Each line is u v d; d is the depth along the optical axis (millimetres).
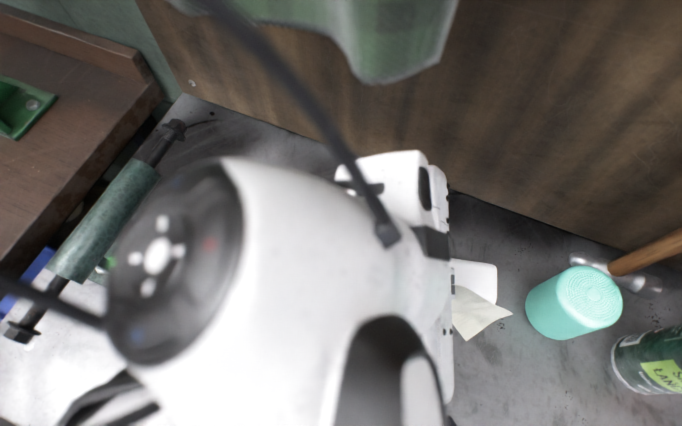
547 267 474
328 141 115
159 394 118
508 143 386
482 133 389
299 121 499
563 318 385
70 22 549
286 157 535
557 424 405
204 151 538
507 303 456
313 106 102
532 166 401
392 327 153
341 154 120
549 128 350
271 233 113
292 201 126
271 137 548
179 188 126
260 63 87
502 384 420
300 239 121
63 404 408
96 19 516
